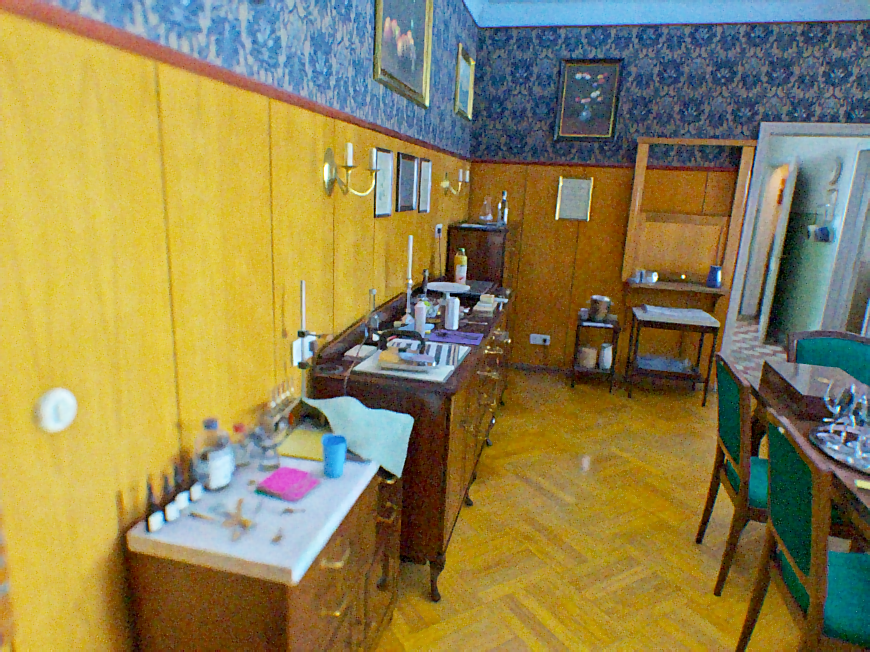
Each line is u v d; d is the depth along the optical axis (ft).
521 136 15.836
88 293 3.615
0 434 3.132
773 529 6.052
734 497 7.663
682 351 16.043
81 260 3.537
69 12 3.253
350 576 5.106
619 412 14.155
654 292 15.867
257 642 4.003
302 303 6.126
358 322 8.506
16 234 3.104
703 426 13.528
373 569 5.791
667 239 15.393
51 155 3.262
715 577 8.102
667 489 10.501
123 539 4.145
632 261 15.664
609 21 14.695
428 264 12.457
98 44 3.498
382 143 8.736
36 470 3.377
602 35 14.807
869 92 13.729
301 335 6.191
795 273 21.633
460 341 8.606
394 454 5.747
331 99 6.946
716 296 15.336
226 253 5.032
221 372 5.144
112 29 3.547
